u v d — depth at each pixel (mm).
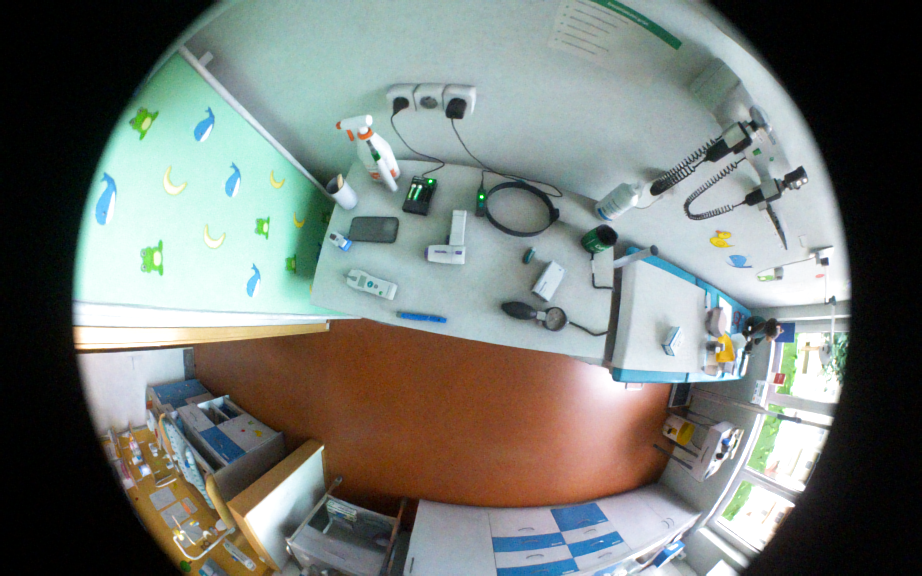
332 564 474
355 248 570
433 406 1399
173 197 137
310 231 713
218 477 504
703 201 359
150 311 117
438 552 776
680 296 769
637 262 776
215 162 223
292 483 869
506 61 242
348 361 1413
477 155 569
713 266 648
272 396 1382
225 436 846
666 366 747
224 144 226
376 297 562
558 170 548
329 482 1331
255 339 1412
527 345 556
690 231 530
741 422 610
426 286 564
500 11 130
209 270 288
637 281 770
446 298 563
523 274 568
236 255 375
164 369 831
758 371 594
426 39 203
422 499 1341
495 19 149
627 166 418
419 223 575
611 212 514
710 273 726
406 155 607
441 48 226
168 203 128
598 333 559
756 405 483
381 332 1428
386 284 532
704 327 761
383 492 1341
